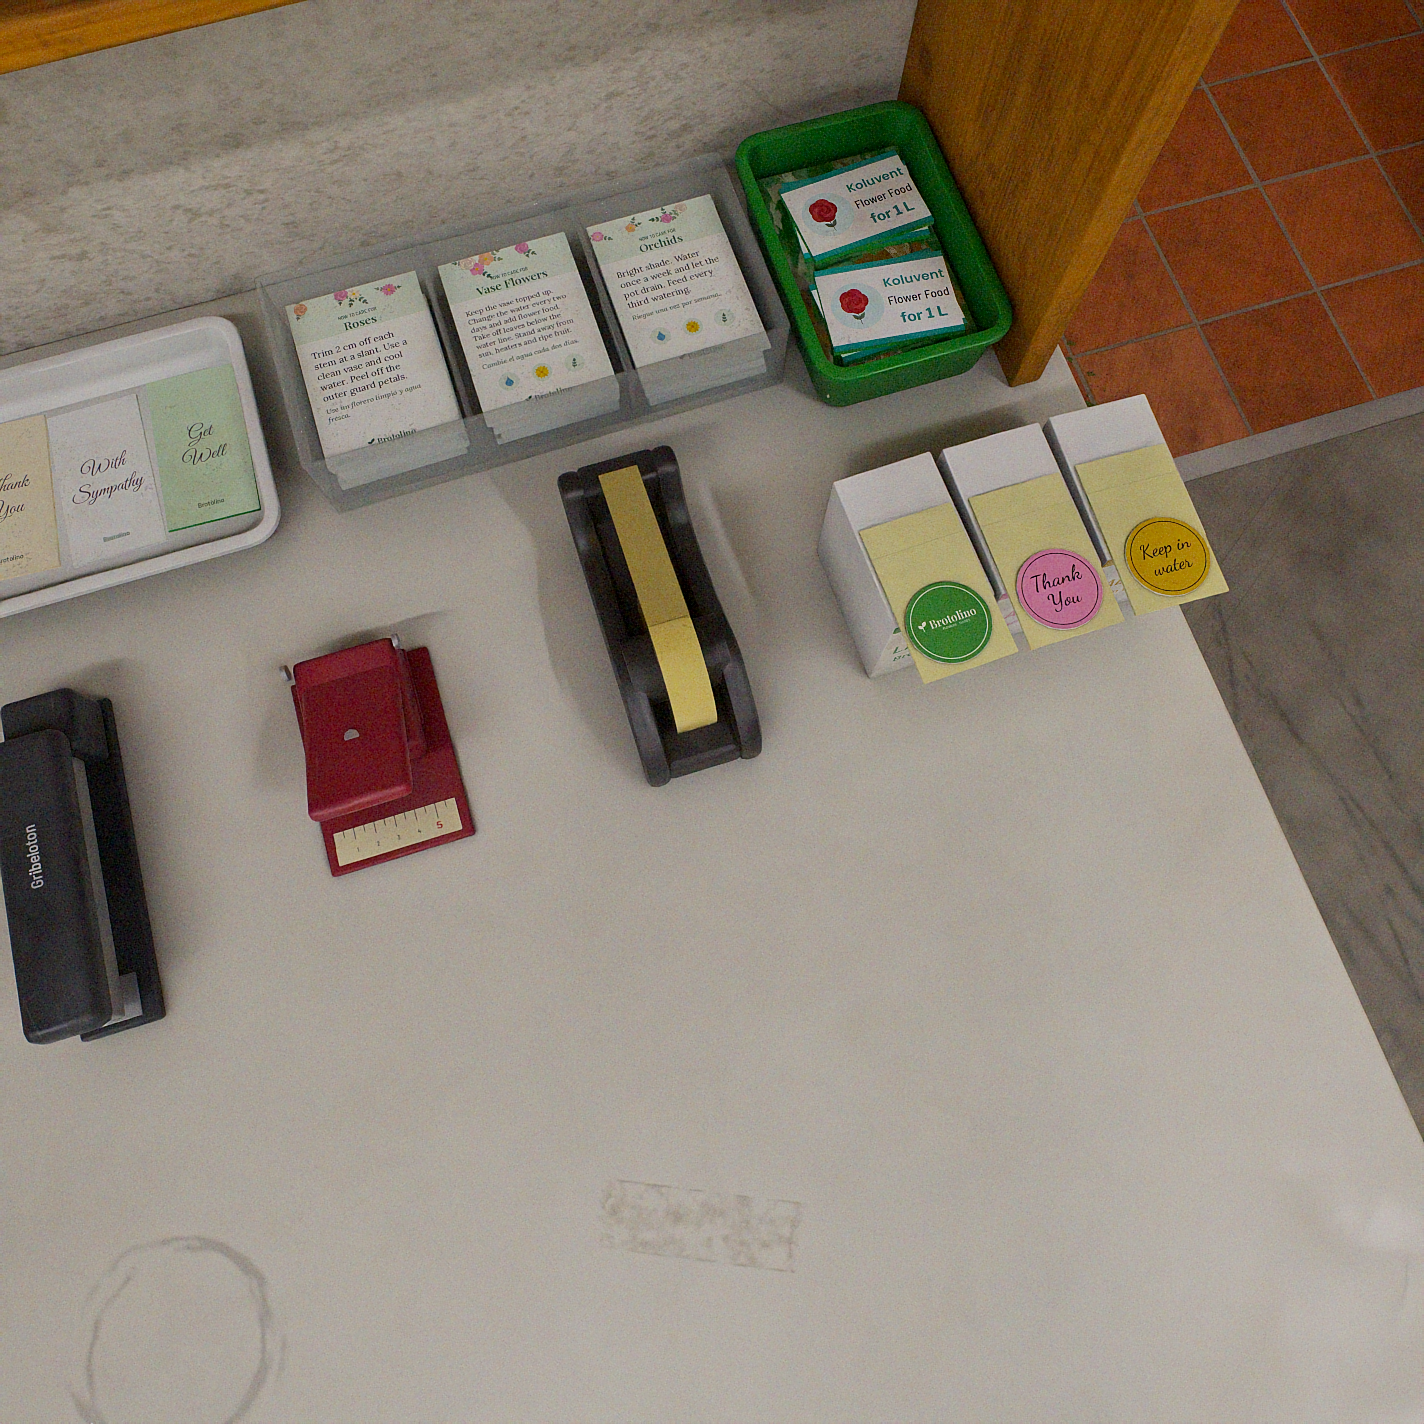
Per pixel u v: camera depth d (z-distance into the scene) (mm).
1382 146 1699
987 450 482
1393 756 1429
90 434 558
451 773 513
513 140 554
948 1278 459
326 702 488
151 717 523
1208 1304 457
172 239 545
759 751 508
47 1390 445
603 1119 475
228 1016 486
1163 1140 474
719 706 504
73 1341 450
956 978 493
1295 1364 451
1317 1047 485
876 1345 452
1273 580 1496
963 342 531
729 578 545
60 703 486
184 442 557
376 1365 448
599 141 572
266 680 529
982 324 557
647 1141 473
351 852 502
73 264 541
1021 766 520
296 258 583
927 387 575
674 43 528
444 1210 465
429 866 505
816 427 568
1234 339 1601
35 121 463
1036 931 499
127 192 511
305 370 542
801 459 563
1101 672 533
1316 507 1526
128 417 561
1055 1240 463
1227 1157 473
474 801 513
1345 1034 487
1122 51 398
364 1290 456
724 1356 450
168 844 507
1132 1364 450
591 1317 454
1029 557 466
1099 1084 480
